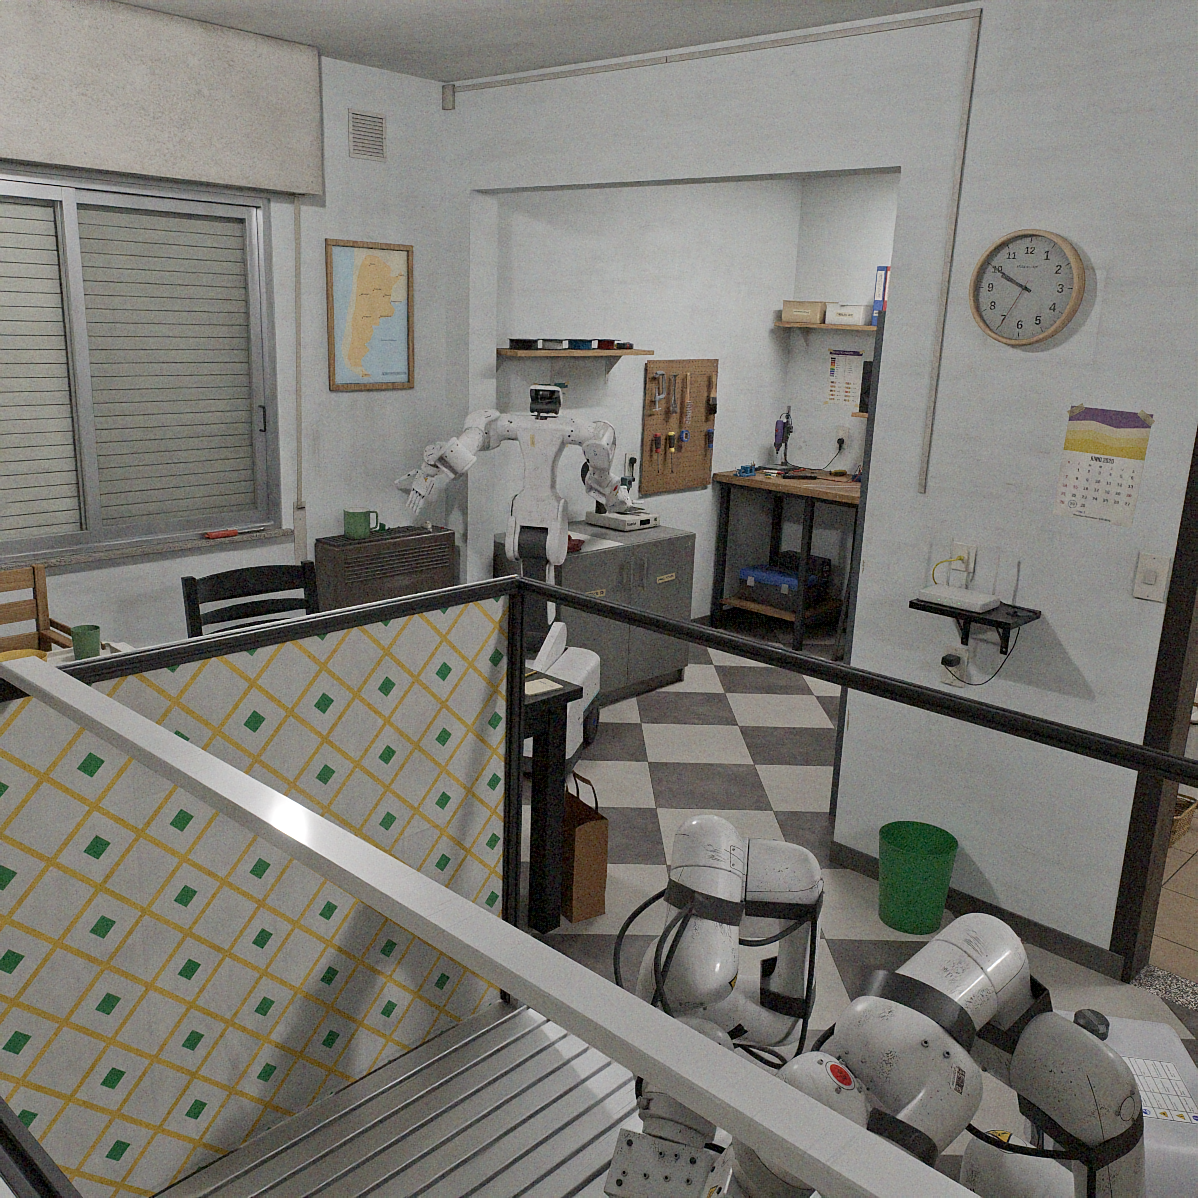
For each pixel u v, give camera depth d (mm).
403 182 4479
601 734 4876
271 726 1403
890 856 3383
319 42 3899
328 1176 1454
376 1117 1558
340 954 1560
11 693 1149
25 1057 1259
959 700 1198
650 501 5969
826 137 3435
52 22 3359
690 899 1197
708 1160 1080
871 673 1277
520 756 1717
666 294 5735
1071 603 3150
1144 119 2842
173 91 3645
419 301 4645
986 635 3334
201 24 3668
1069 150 2971
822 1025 2964
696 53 3693
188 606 3516
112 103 3520
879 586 3550
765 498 6737
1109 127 2898
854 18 3292
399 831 1593
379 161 4377
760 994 1374
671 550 5296
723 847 1235
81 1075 1313
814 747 4827
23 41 3315
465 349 4704
